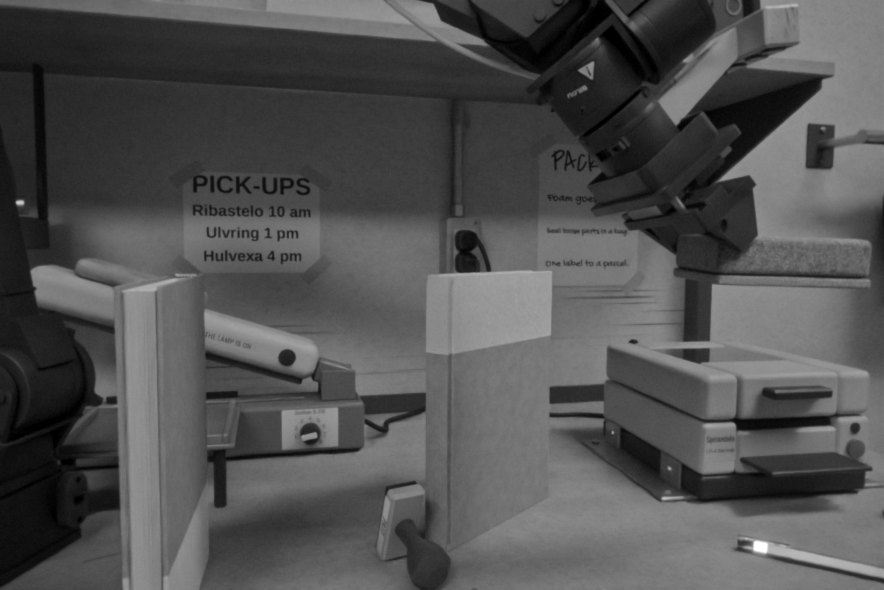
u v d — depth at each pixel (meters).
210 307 1.000
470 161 1.084
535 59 0.502
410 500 0.544
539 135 1.111
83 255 0.953
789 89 0.958
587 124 0.445
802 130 1.238
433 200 1.074
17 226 0.549
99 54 0.818
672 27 0.422
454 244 1.034
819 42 1.234
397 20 1.040
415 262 1.073
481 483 0.610
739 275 0.450
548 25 0.442
